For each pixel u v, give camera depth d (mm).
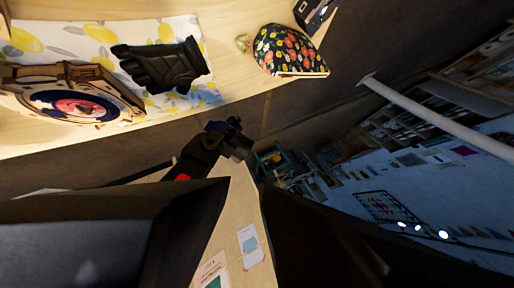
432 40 2595
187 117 1518
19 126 346
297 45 351
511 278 4736
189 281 58
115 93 293
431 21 2172
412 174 5135
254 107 1873
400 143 4973
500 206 4251
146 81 320
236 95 476
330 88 2394
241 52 364
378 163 5778
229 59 370
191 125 1642
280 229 65
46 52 272
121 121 343
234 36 337
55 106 286
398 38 2133
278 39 324
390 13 1706
